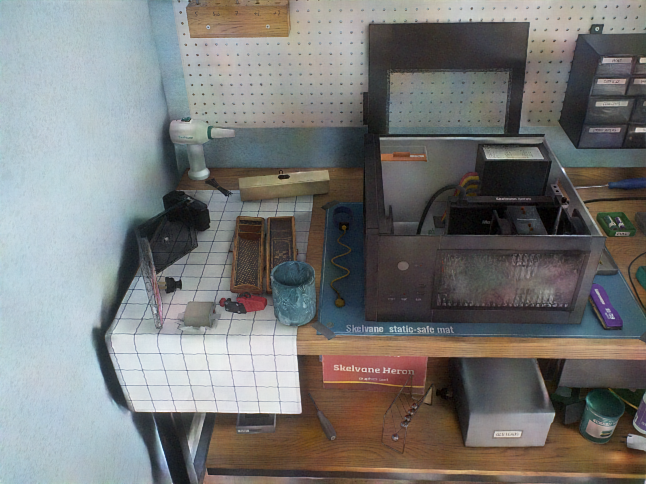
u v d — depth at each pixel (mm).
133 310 1175
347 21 1420
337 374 1742
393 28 1421
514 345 1081
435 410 1709
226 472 1610
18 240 890
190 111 1569
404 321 1126
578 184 1534
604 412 1545
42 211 958
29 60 918
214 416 1734
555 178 1243
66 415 1043
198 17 1366
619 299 1166
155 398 1201
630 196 1480
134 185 1359
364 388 1766
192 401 1201
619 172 1580
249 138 1634
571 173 1582
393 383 1741
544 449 1596
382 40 1432
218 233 1388
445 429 1655
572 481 1567
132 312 1170
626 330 1096
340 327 1120
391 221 1110
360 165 1667
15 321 884
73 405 1069
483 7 1412
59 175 1013
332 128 1606
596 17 1391
